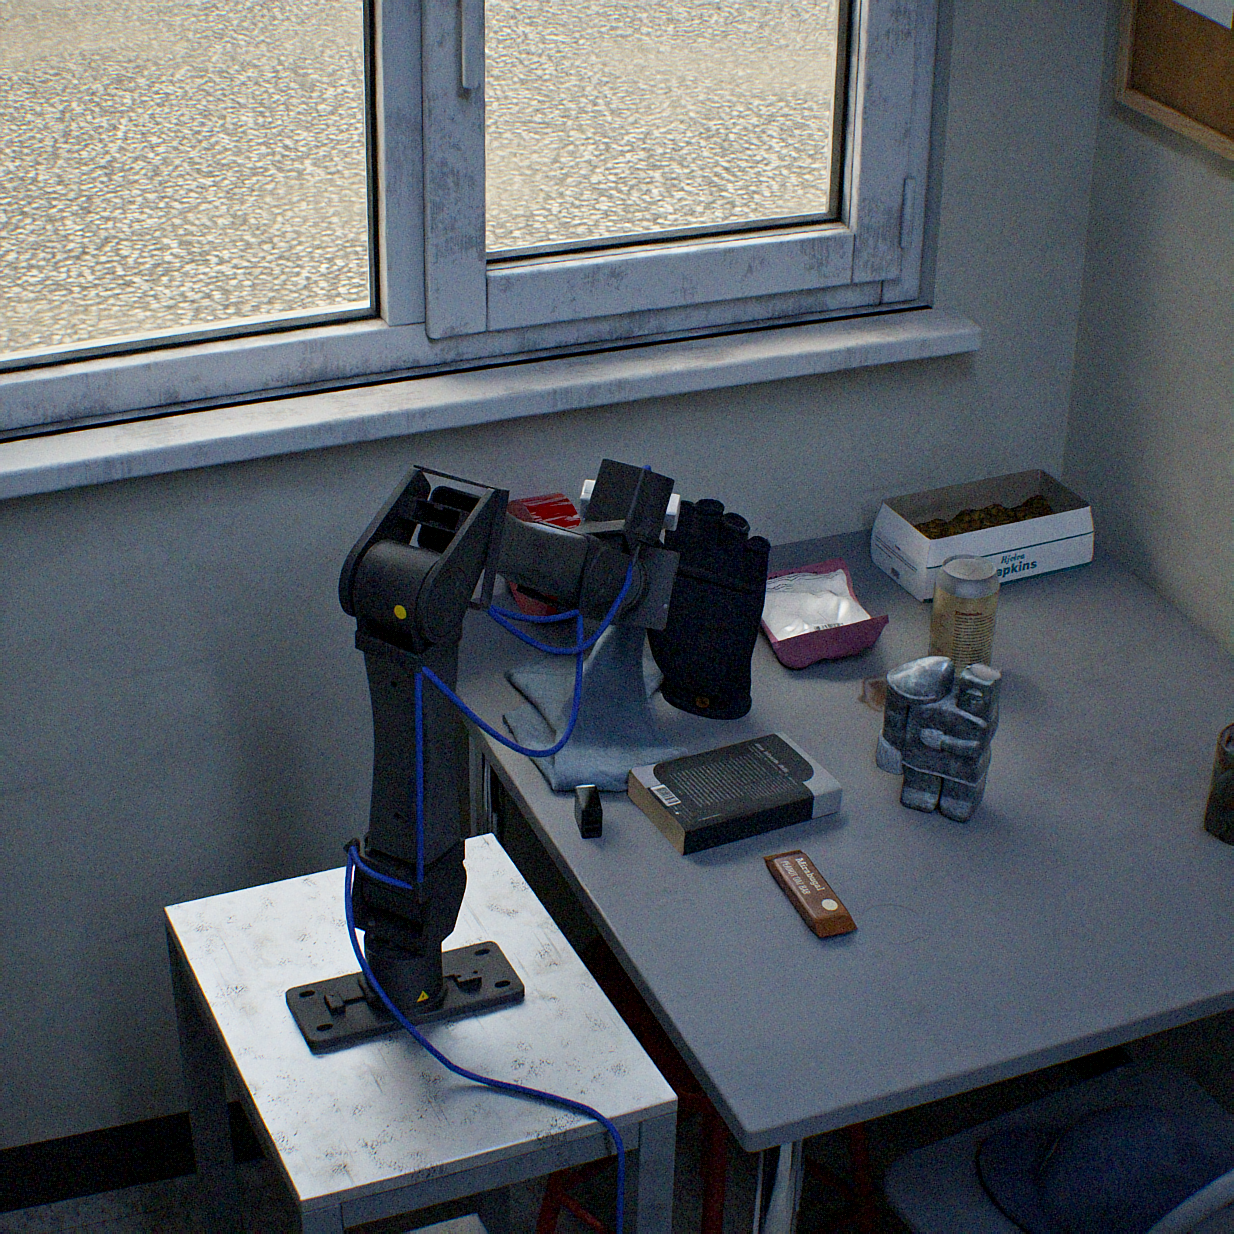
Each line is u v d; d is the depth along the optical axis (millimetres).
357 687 2465
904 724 2087
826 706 2269
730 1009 1848
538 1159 1740
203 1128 2069
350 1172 1684
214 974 1893
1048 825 2086
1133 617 2437
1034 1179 2035
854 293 2504
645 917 1958
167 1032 2585
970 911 1969
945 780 2083
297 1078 1779
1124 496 2577
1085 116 2477
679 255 2374
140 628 2331
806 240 2424
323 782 2506
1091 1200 1936
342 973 1900
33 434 2197
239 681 2406
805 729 2230
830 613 2346
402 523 1738
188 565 2319
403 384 2309
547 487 2439
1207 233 2329
